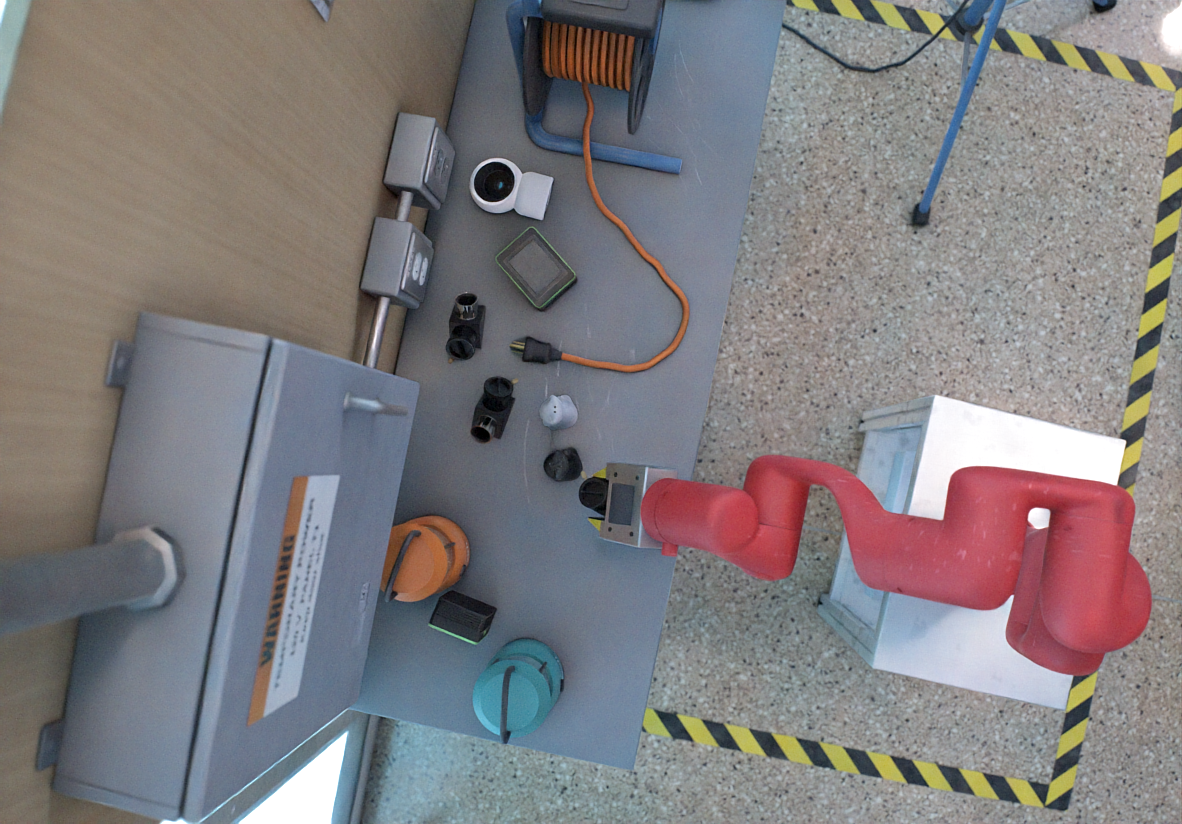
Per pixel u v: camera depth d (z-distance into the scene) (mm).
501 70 1639
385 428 1166
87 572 699
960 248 2428
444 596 1550
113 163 751
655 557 1614
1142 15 2427
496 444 1625
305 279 1187
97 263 759
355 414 1045
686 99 1629
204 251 927
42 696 793
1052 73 2430
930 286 2428
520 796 2429
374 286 1379
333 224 1239
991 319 2422
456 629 1526
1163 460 2402
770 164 2445
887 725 2407
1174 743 2386
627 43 1400
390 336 1577
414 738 2439
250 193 996
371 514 1178
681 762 2419
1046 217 2423
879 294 2431
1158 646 2392
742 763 2415
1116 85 2425
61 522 779
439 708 1619
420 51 1427
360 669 1261
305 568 980
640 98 1500
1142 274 2413
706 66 1629
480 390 1628
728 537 1273
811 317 2434
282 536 903
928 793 2401
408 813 2435
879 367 2427
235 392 829
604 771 2424
